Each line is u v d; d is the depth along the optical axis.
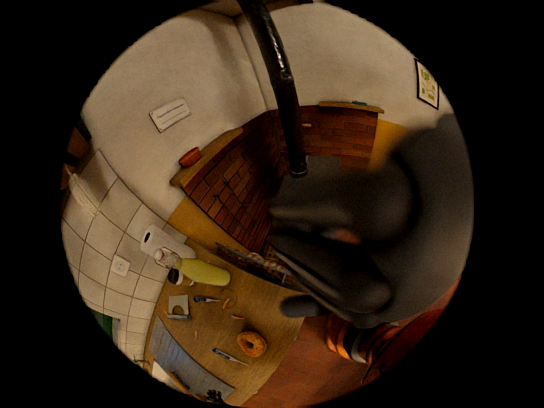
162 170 0.384
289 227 0.054
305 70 0.588
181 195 0.494
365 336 0.190
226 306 0.297
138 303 0.211
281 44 0.223
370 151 0.891
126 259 0.228
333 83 0.593
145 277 0.295
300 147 0.672
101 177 0.133
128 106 0.143
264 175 1.156
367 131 0.766
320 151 1.190
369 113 0.623
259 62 0.617
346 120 0.796
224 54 0.384
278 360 0.144
